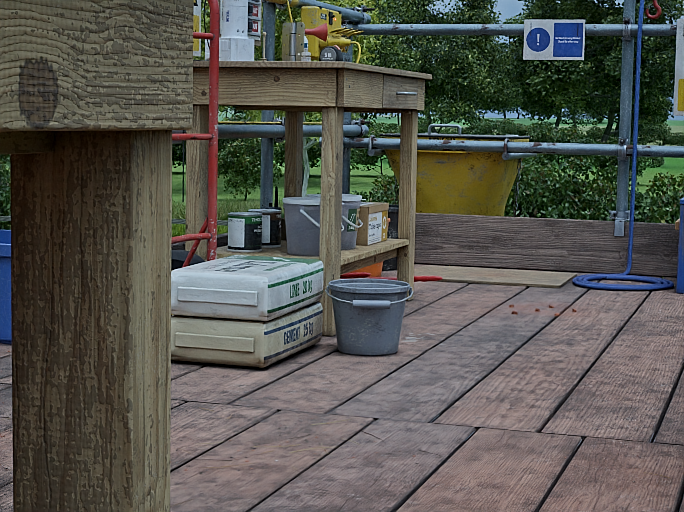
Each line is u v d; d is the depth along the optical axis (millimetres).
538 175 25722
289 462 2516
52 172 665
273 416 2903
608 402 3113
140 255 662
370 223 4504
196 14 4328
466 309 4608
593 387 3287
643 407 3064
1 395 3055
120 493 670
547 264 5850
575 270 5814
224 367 3457
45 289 672
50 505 683
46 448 681
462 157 6009
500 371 3475
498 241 5907
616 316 4509
